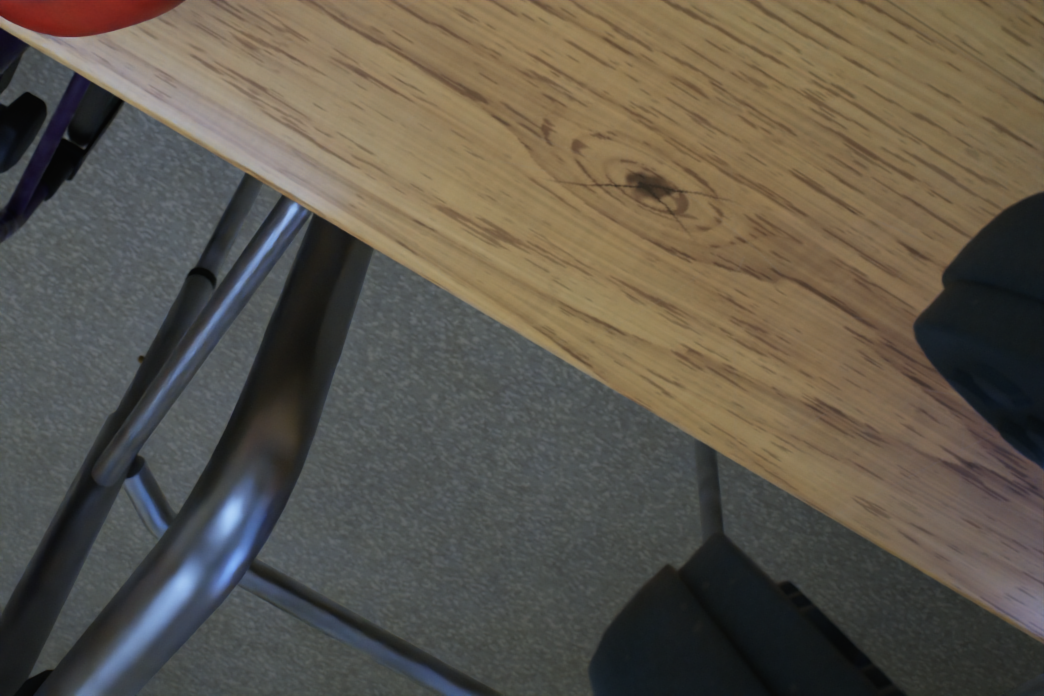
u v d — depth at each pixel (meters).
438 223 0.272
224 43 0.259
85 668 0.319
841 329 0.262
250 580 0.779
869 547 1.381
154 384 0.659
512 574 1.551
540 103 0.249
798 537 1.398
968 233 0.243
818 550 1.402
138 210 1.357
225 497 0.284
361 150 0.266
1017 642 1.409
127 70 0.269
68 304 1.467
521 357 1.345
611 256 0.266
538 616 1.584
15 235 1.423
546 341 0.283
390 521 1.549
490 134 0.256
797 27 0.227
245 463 0.287
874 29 0.224
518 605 1.582
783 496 1.369
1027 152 0.230
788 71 0.232
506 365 1.357
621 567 1.496
